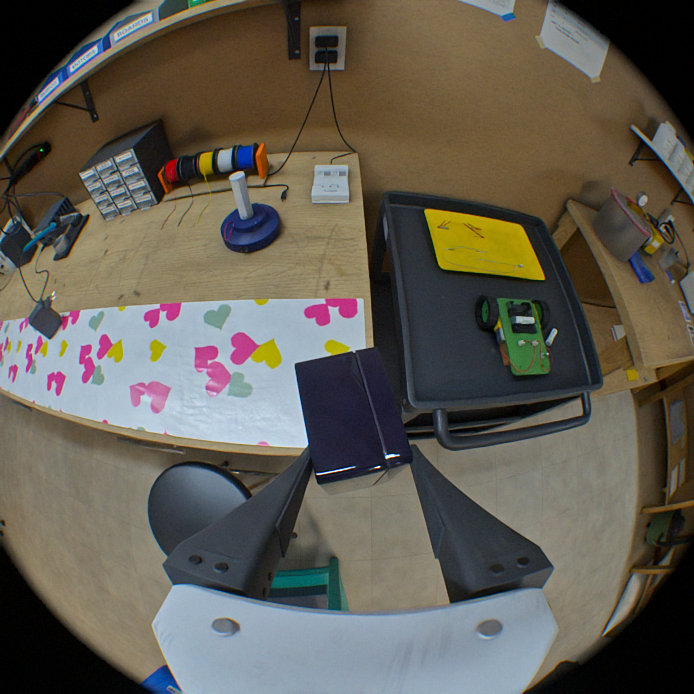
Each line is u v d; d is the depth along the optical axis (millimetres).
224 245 482
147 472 1073
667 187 395
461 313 559
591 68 207
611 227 523
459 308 564
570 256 943
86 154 435
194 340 405
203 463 590
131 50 206
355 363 183
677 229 539
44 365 361
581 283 1111
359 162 668
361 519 1073
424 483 120
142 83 322
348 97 485
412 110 511
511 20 196
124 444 1112
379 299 961
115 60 208
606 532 933
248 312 427
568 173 581
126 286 443
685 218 448
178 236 493
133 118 408
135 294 436
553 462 1168
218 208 526
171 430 348
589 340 516
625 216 453
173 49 268
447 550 75
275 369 394
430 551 1009
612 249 556
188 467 573
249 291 444
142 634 583
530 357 473
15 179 271
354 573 963
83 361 375
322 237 494
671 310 527
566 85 310
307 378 177
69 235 497
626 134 336
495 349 530
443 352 523
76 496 922
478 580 52
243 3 154
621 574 714
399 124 552
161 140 467
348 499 1109
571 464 1157
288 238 491
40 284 446
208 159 489
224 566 59
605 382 1043
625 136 346
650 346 450
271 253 476
